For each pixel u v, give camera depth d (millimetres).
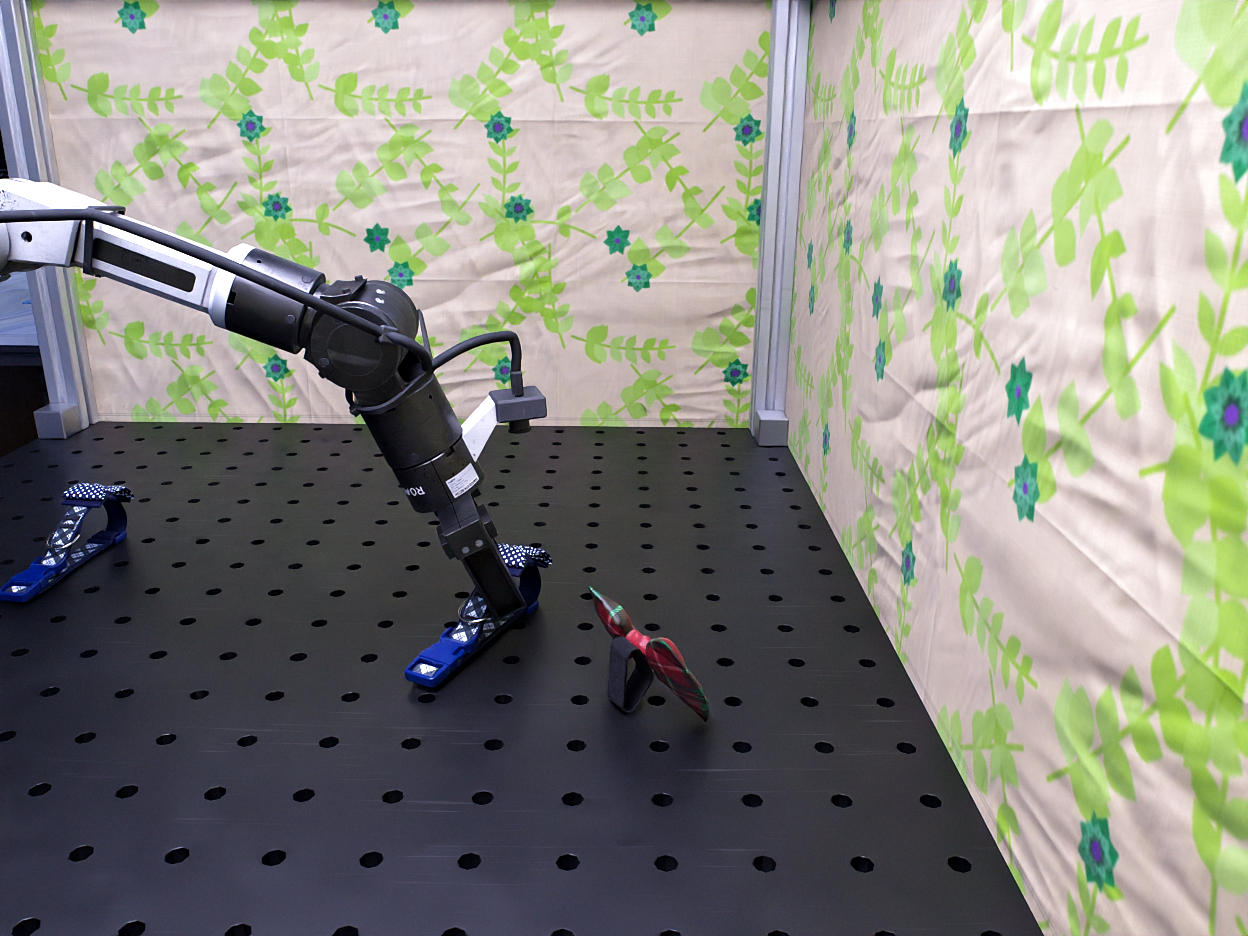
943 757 597
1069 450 445
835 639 737
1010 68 515
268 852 512
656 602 792
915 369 680
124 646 713
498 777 574
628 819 540
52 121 1140
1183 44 354
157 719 625
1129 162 392
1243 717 316
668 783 571
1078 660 433
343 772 577
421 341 1229
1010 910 477
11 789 555
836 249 934
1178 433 357
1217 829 329
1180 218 356
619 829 532
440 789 563
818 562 870
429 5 1099
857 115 854
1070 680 440
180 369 1241
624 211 1176
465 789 563
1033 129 486
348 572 839
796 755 598
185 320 1220
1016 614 502
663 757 595
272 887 487
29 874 491
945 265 619
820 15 1016
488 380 1246
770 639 736
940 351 627
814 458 1031
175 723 621
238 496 1010
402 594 808
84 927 459
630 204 1173
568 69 1122
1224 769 326
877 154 786
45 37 1109
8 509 967
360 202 1172
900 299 718
